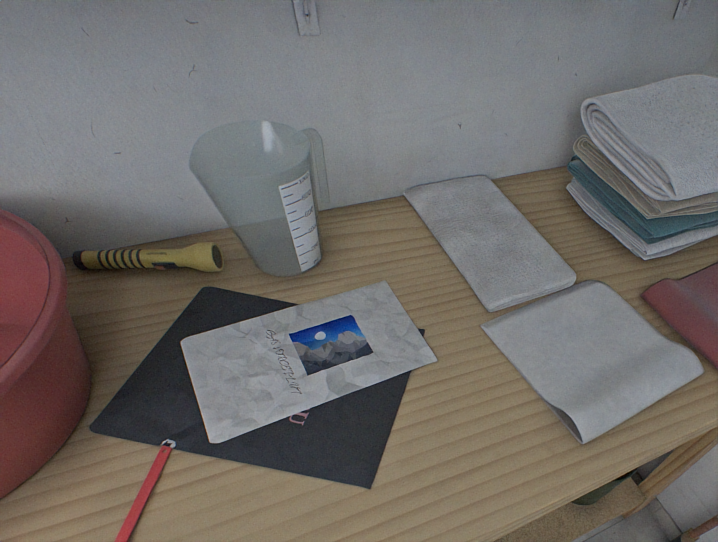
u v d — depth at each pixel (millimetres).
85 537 376
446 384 509
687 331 585
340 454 443
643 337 581
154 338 498
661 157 565
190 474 417
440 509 425
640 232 648
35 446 380
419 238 652
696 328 582
